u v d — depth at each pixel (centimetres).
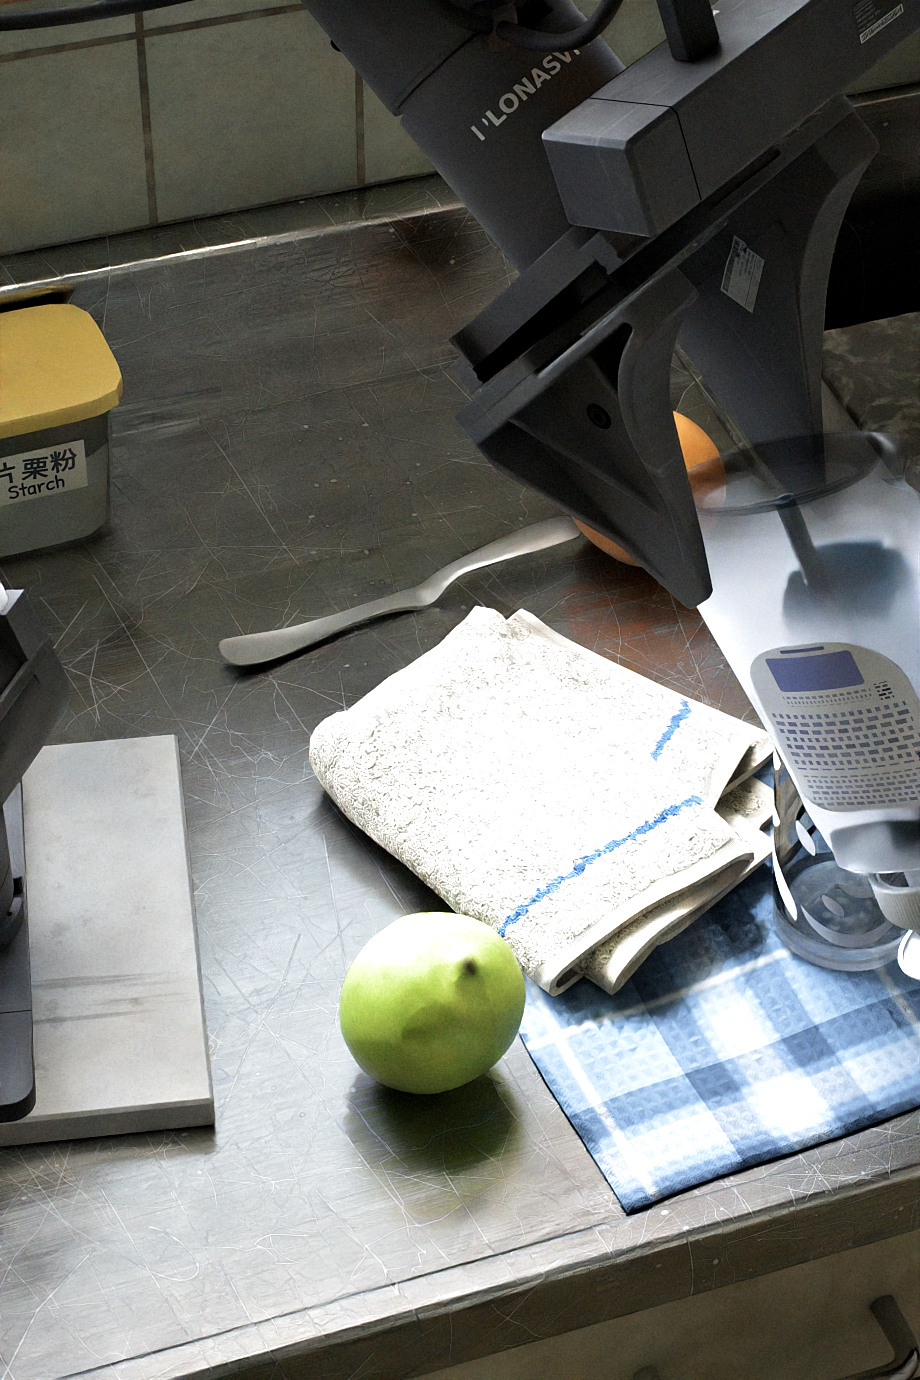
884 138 150.0
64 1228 109.1
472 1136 112.3
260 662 131.0
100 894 119.2
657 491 83.3
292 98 137.8
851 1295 117.6
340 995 117.5
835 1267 115.9
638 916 117.0
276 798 125.5
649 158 71.0
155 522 138.8
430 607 134.5
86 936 117.5
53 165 135.8
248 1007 117.0
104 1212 109.7
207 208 140.1
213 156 138.4
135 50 133.5
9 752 107.4
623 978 117.2
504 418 82.8
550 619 133.9
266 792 125.8
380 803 121.2
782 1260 111.5
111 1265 107.9
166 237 139.2
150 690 130.4
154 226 139.7
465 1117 113.0
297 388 145.3
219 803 125.3
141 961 116.6
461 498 140.2
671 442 81.7
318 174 141.0
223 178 139.3
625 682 127.4
